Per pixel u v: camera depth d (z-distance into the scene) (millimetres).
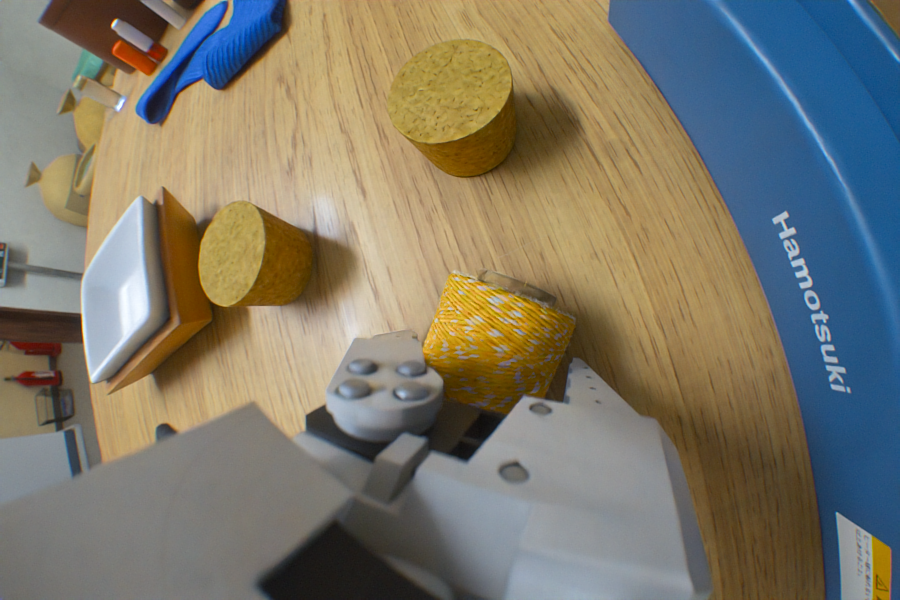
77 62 1302
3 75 968
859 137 55
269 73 211
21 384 1577
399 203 163
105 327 182
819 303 77
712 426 112
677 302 123
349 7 199
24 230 1111
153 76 286
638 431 53
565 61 150
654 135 134
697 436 113
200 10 281
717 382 114
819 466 85
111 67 1221
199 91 240
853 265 60
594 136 142
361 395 55
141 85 295
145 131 265
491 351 97
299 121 192
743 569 96
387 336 129
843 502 70
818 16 58
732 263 118
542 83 152
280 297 159
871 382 58
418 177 162
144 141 262
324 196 177
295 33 211
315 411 62
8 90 1012
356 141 176
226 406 179
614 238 134
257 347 177
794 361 95
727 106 90
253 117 207
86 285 182
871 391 58
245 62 218
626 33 129
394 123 126
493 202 150
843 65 57
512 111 127
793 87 63
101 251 173
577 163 142
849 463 68
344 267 167
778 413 104
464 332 101
